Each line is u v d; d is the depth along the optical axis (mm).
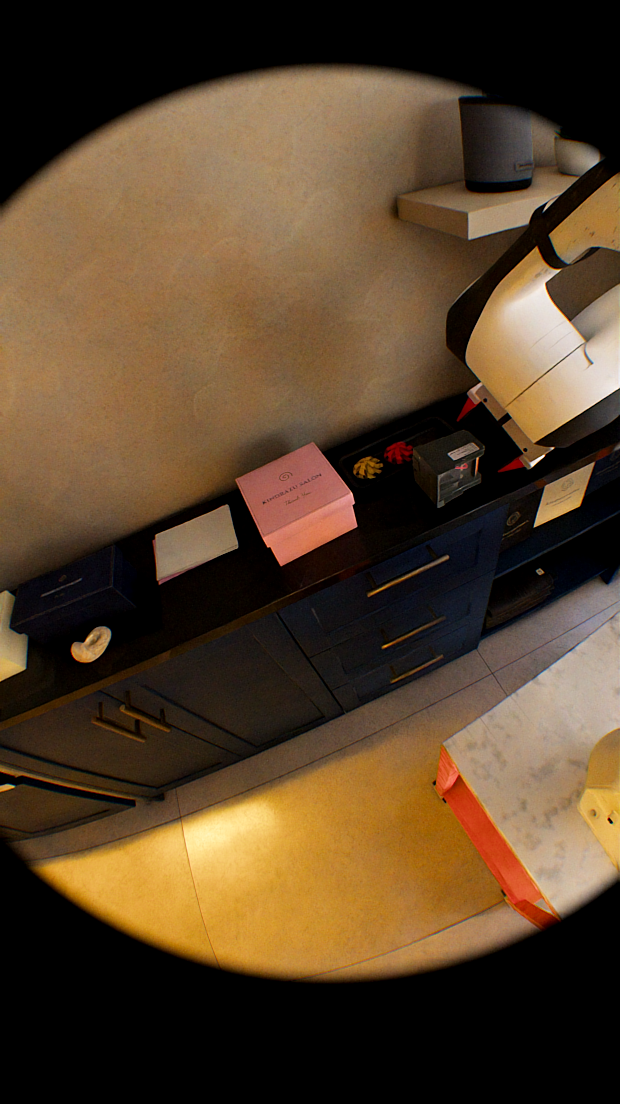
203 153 478
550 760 493
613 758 428
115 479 773
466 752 524
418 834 1112
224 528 805
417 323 784
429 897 999
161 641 677
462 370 907
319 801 1225
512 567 1070
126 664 661
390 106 503
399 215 620
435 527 709
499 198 500
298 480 720
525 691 556
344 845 1131
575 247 236
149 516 865
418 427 861
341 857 1111
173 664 721
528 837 443
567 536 1090
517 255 275
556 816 450
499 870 855
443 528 718
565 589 1377
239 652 789
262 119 470
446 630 1107
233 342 681
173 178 487
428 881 1026
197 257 570
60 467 711
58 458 698
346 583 747
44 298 525
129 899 1103
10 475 680
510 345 335
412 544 716
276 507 688
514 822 458
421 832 1114
